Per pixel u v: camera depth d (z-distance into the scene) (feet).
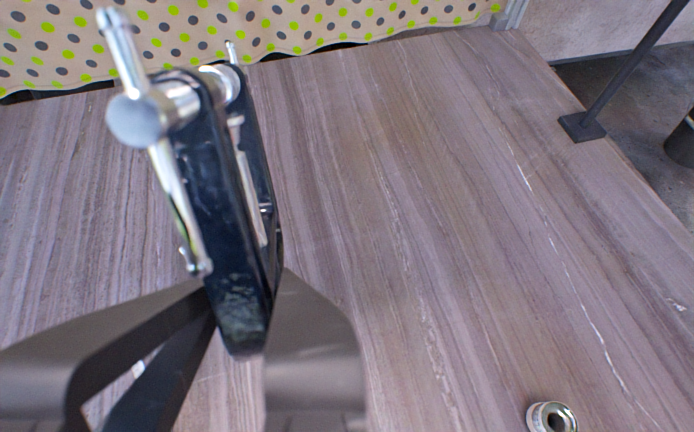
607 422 1.385
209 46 2.364
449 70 2.412
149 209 1.865
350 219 1.835
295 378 0.221
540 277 1.679
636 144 5.152
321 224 1.821
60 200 1.893
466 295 1.636
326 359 0.228
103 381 0.249
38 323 1.573
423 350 1.517
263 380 0.220
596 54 4.291
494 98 2.278
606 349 1.519
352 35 2.523
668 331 1.556
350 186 1.938
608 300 1.625
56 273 1.689
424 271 1.694
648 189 1.929
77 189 1.928
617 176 1.972
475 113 2.212
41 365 0.225
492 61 2.459
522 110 2.225
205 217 0.332
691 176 4.868
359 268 1.702
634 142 5.171
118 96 0.204
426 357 1.503
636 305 1.613
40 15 1.960
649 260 1.722
